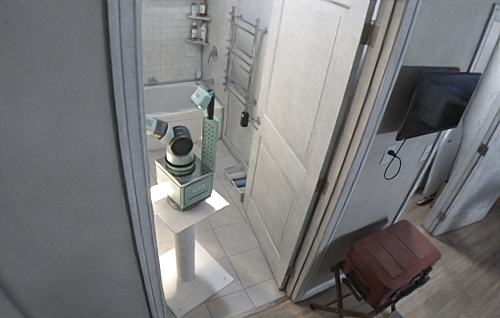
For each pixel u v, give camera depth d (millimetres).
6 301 928
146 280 1241
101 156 843
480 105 2762
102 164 859
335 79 1379
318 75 1510
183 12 3397
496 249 2810
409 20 1045
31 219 843
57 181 818
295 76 1729
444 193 2697
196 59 3833
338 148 1500
